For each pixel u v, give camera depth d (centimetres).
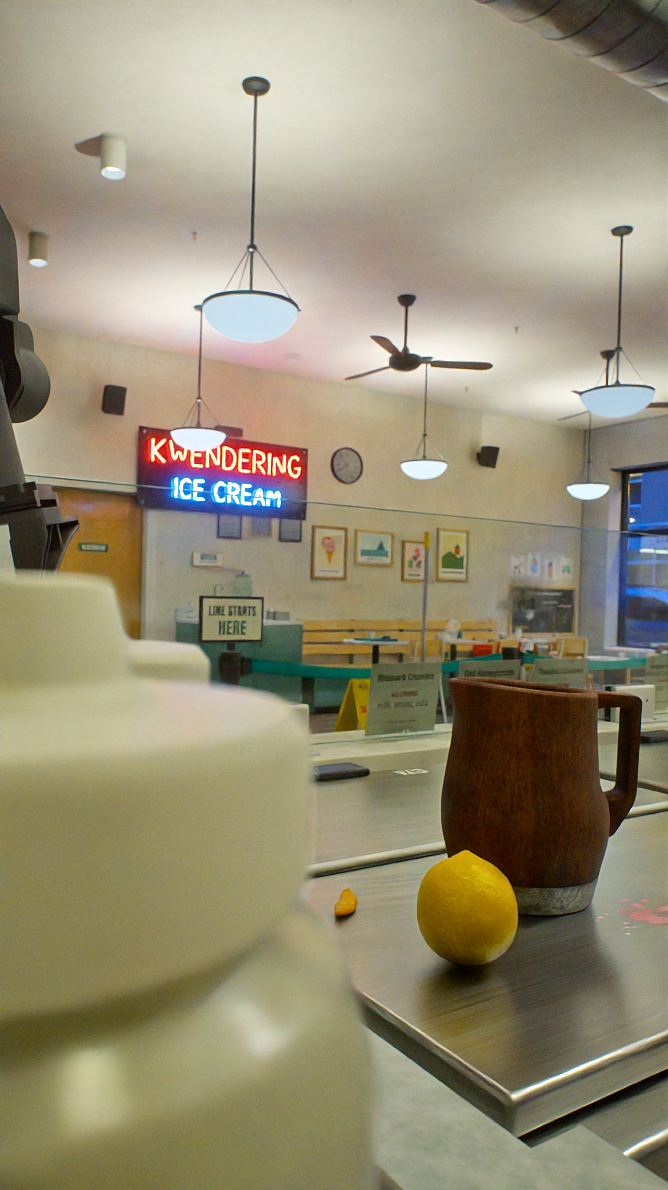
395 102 362.3
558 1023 46.6
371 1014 48.4
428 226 481.6
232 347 724.6
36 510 47.6
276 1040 41.4
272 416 797.6
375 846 79.1
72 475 696.8
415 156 406.0
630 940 58.3
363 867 72.5
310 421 820.6
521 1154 33.2
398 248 512.6
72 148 405.9
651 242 496.0
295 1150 33.2
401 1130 34.6
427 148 398.6
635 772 67.8
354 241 504.1
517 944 57.2
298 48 328.2
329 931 58.7
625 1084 43.8
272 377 796.6
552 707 62.2
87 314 647.5
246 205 460.9
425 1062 44.4
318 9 306.2
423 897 53.4
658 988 51.1
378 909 63.0
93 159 415.8
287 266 544.5
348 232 491.9
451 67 337.7
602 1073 42.8
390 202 453.6
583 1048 44.0
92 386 704.0
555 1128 41.3
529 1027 46.0
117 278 572.1
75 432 697.3
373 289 581.4
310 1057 39.9
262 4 304.3
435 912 52.1
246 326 343.1
